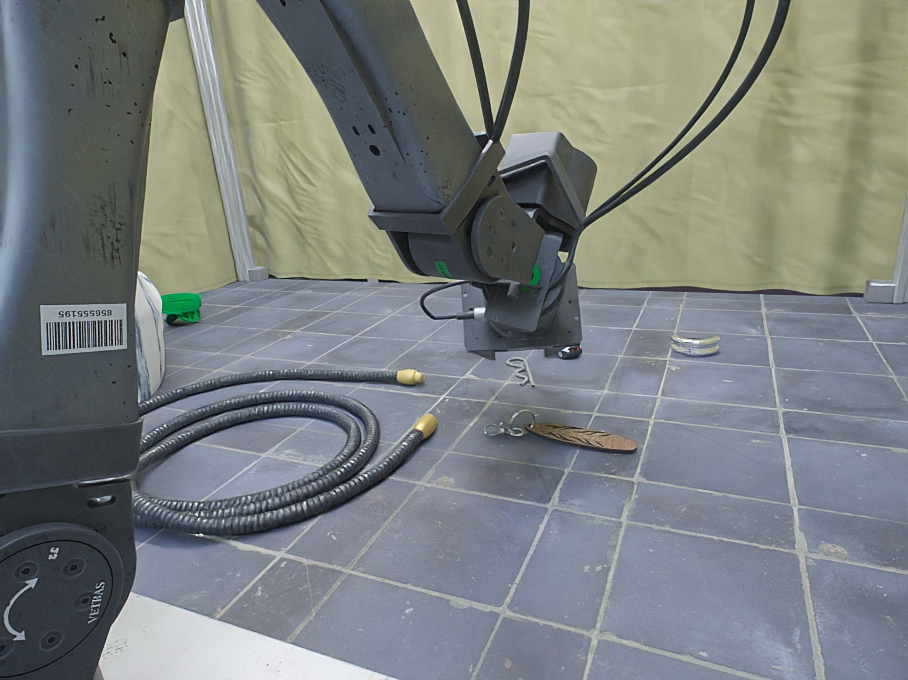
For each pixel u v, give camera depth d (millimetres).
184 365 798
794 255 910
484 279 363
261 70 1161
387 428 580
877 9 773
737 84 858
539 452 516
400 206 339
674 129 916
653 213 964
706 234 948
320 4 258
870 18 775
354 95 291
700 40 870
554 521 424
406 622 346
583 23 903
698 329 786
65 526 194
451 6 962
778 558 374
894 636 315
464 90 999
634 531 408
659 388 622
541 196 408
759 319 807
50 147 178
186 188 1160
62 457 191
